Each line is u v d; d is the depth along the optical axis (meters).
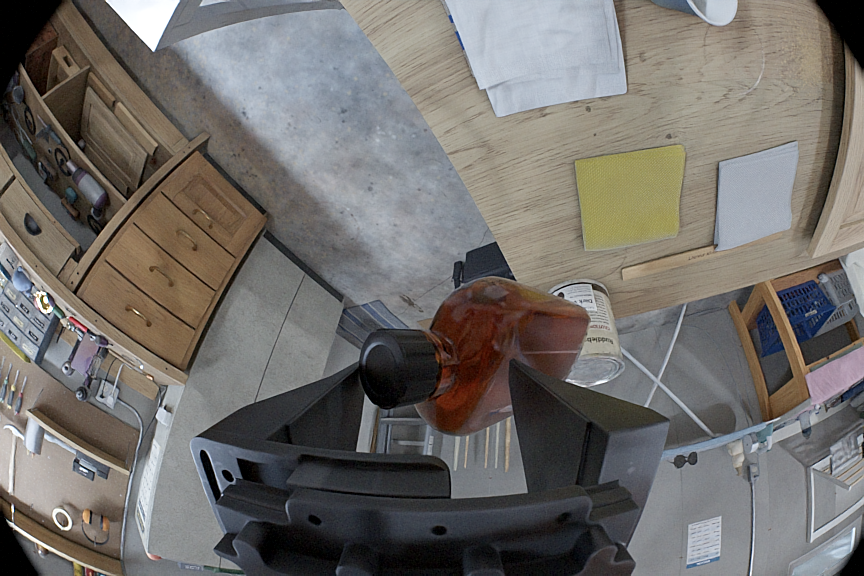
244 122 0.854
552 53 0.166
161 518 0.542
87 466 0.448
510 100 0.211
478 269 1.250
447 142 0.258
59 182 0.420
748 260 0.291
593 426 0.061
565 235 0.334
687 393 1.342
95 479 0.493
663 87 0.165
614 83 0.177
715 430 1.117
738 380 1.158
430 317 1.865
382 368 0.107
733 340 1.291
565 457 0.071
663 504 1.077
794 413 0.614
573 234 0.331
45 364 0.423
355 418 0.112
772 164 0.164
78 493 0.376
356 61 0.698
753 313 1.101
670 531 0.957
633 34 0.136
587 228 0.310
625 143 0.224
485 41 0.166
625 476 0.055
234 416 0.061
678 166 0.220
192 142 0.805
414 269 1.506
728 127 0.166
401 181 1.083
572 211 0.304
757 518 0.644
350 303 1.833
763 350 1.024
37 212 0.245
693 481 1.045
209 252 0.872
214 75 0.664
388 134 0.920
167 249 0.718
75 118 0.394
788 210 0.191
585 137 0.230
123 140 0.607
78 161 0.386
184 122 0.803
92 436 0.561
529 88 0.199
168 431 0.721
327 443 0.083
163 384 0.898
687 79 0.149
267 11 0.276
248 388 1.079
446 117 0.237
